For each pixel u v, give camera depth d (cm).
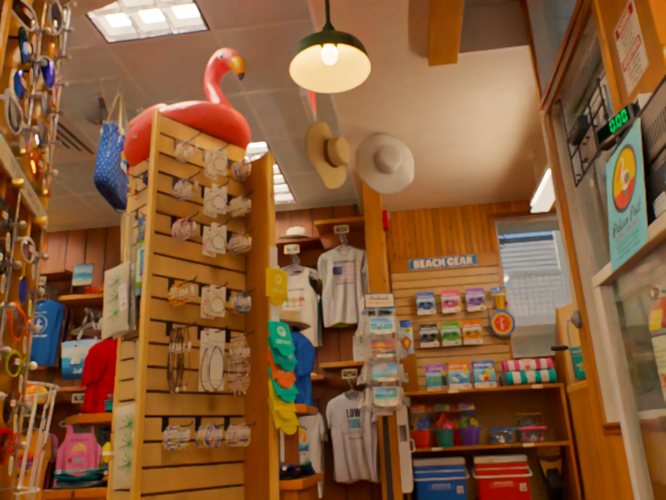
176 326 201.0
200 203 222.2
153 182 207.9
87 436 499.0
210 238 214.8
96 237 581.1
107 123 326.4
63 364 523.3
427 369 473.5
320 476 364.6
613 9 202.9
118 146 324.5
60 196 510.9
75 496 320.1
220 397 207.1
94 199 520.7
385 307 380.8
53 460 503.1
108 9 302.4
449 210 543.2
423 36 312.5
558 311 469.6
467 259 523.0
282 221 560.9
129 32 320.3
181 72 351.7
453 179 487.2
